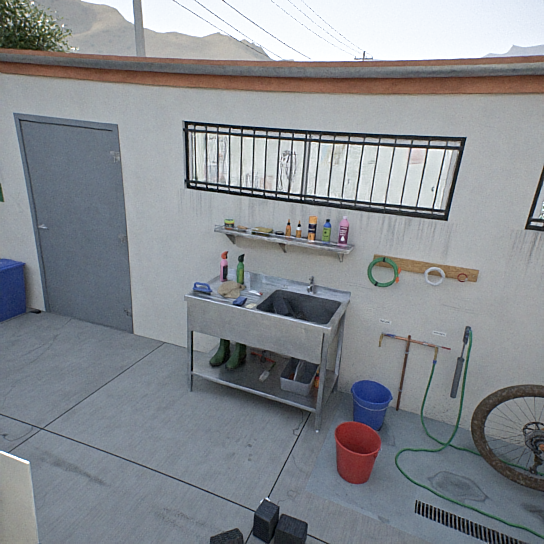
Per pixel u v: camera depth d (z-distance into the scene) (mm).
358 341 3487
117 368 3841
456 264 3018
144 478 2721
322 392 3056
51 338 4295
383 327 3366
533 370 3044
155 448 2956
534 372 3046
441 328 3194
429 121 2823
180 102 3466
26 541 1003
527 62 2540
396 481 2816
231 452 2951
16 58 3794
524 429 2755
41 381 3624
